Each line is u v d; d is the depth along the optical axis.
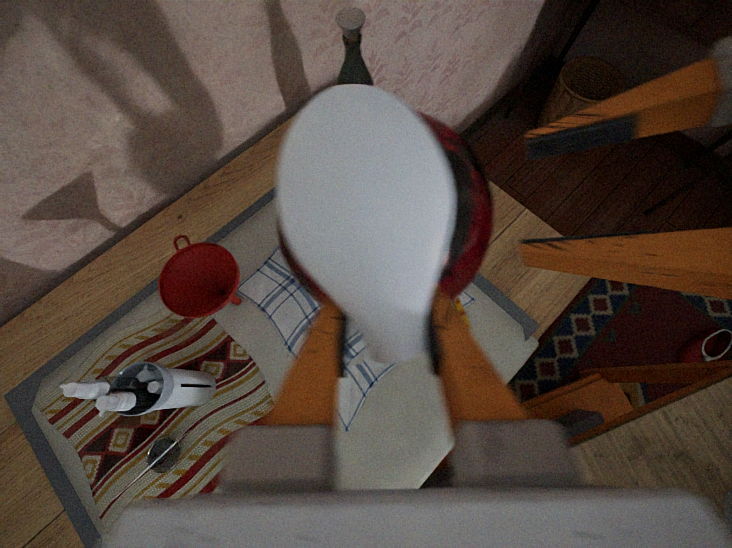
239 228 0.553
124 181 0.510
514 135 1.551
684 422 0.586
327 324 0.089
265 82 0.567
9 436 0.457
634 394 1.155
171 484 0.426
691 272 0.076
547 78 1.648
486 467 0.057
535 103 1.614
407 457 0.432
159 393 0.355
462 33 0.905
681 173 1.462
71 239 0.514
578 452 0.574
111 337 0.491
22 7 0.317
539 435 0.061
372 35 0.670
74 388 0.277
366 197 0.076
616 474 0.561
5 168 0.394
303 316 0.496
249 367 0.473
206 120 0.538
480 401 0.069
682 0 0.869
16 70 0.343
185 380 0.391
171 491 0.423
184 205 0.577
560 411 1.006
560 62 1.558
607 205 1.415
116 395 0.307
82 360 0.484
